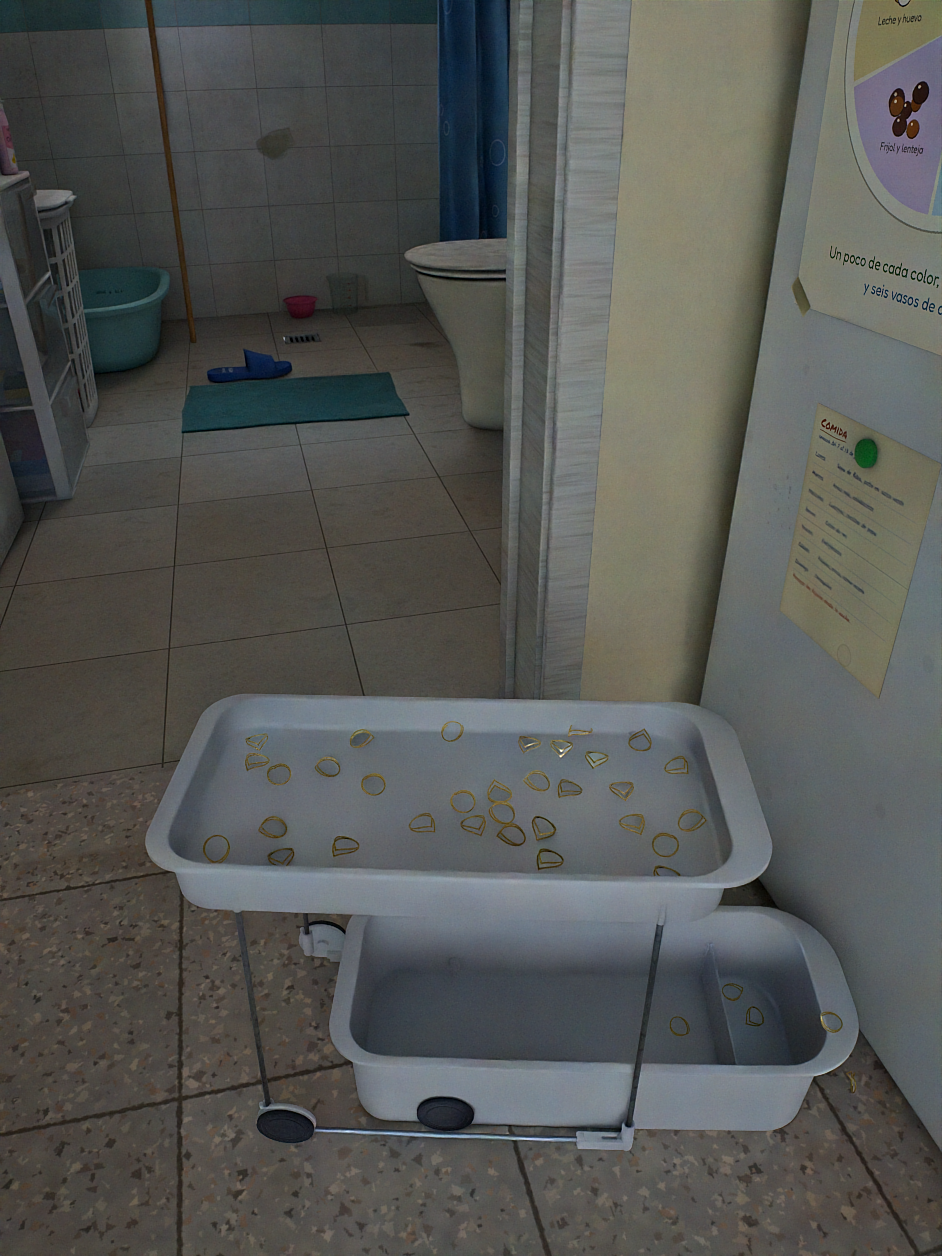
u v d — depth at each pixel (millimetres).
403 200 3426
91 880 1053
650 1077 747
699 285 889
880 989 790
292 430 2363
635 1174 765
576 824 676
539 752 747
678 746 752
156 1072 847
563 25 734
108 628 1533
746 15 763
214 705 755
